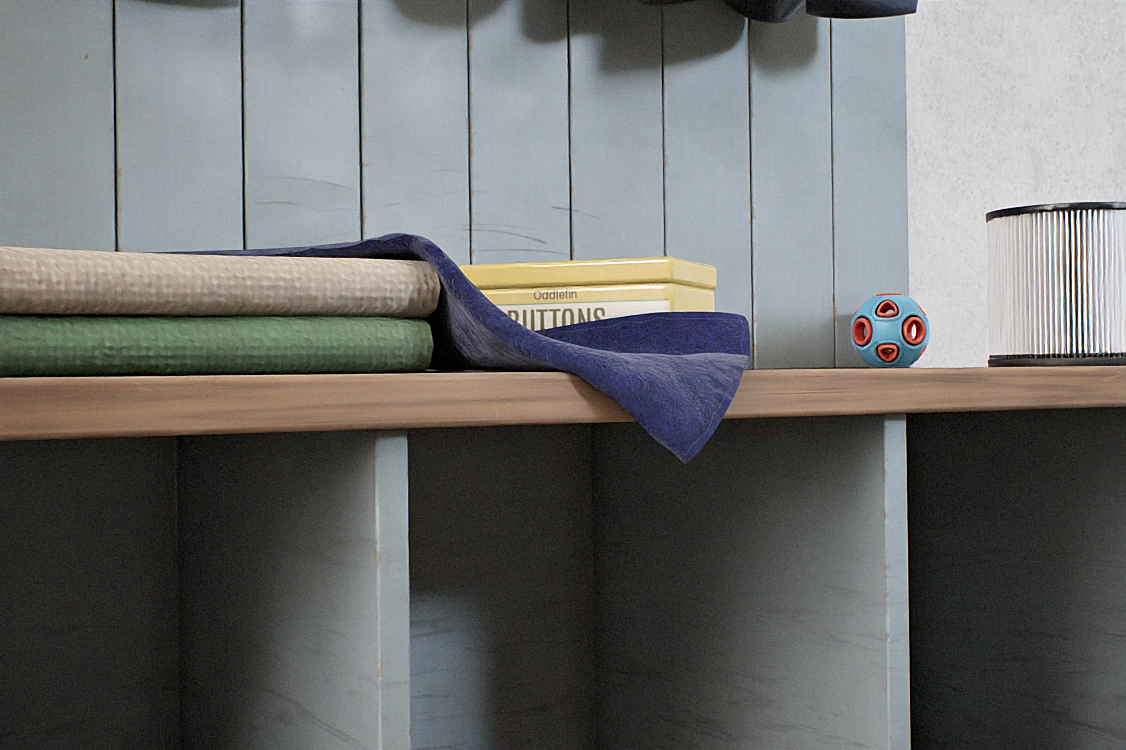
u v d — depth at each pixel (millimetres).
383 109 1276
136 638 1158
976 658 1467
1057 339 1204
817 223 1507
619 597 1323
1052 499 1385
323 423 815
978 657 1465
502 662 1314
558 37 1362
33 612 1120
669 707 1259
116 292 832
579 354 887
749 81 1471
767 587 1146
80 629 1137
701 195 1438
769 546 1144
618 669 1325
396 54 1283
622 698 1320
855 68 1535
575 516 1352
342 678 893
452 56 1309
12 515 1114
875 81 1548
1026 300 1220
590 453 1360
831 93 1521
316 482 926
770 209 1478
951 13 1620
